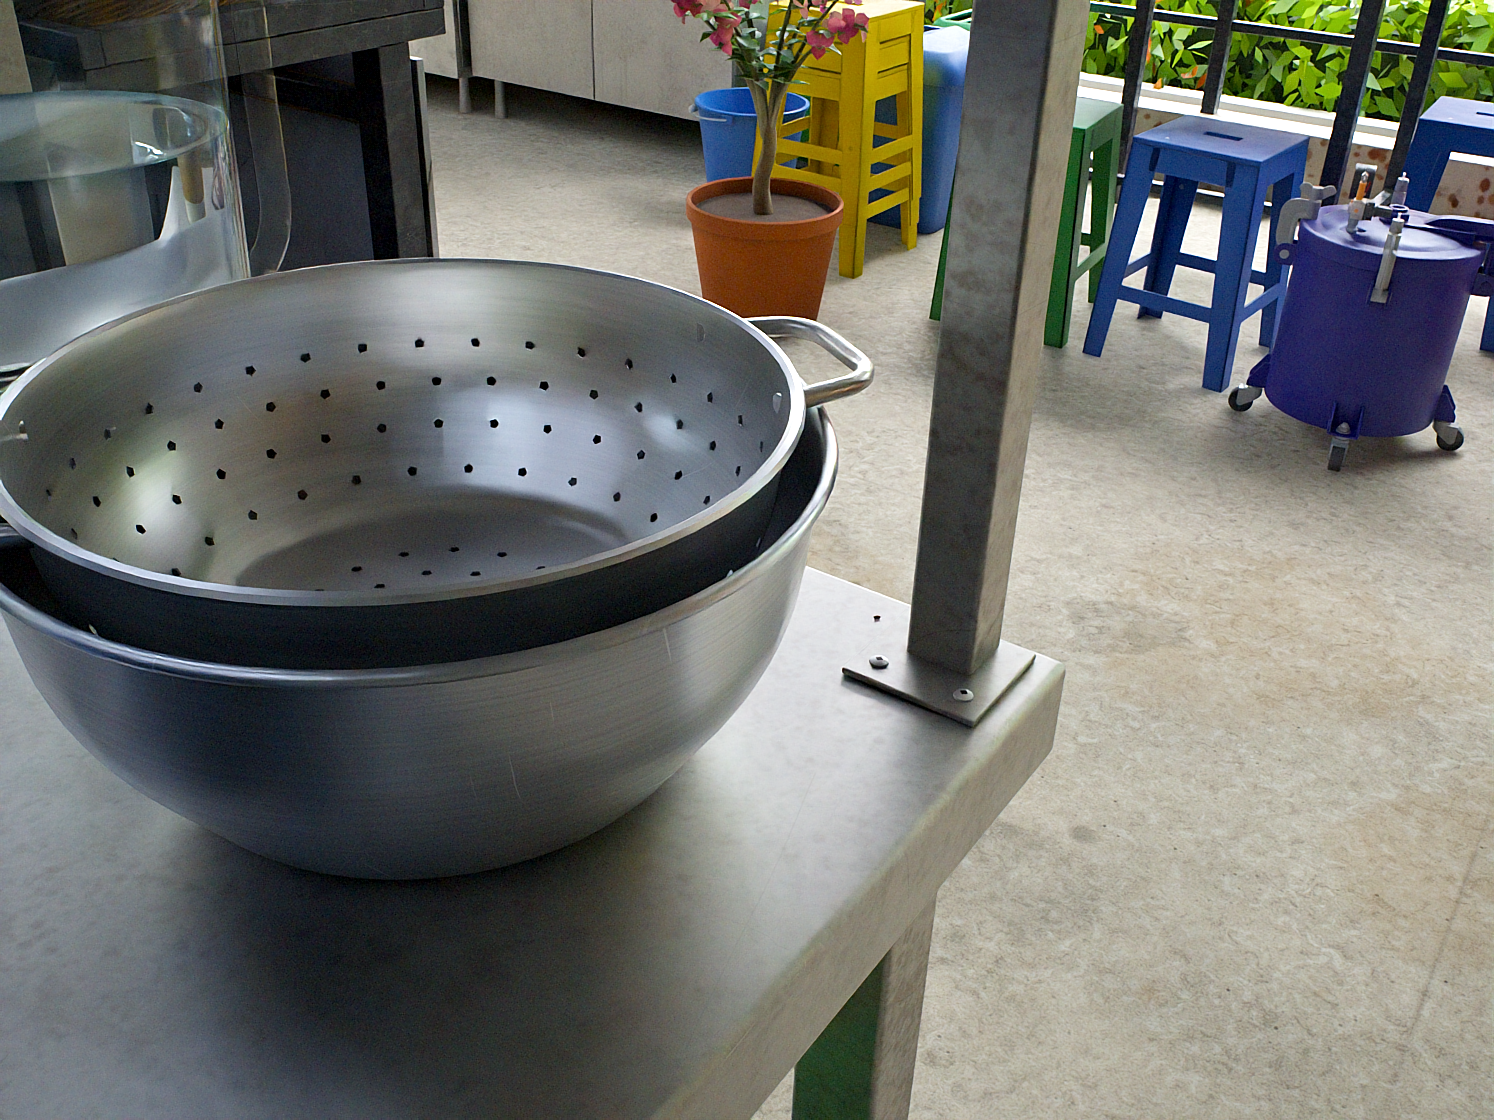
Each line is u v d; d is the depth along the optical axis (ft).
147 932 1.208
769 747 1.450
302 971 1.176
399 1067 1.096
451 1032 1.126
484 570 1.506
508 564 1.518
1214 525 7.639
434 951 1.199
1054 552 7.338
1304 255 8.156
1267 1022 4.700
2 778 1.374
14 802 1.345
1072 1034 4.633
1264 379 8.718
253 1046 1.109
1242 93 16.141
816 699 1.524
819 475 1.294
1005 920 5.066
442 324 1.620
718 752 1.441
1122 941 4.995
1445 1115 4.403
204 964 1.179
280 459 1.562
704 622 1.118
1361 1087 4.485
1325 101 15.336
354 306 1.586
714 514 1.108
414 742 1.039
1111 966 4.893
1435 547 7.503
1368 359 8.024
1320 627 6.795
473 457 1.634
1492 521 7.773
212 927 1.215
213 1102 1.064
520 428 1.637
